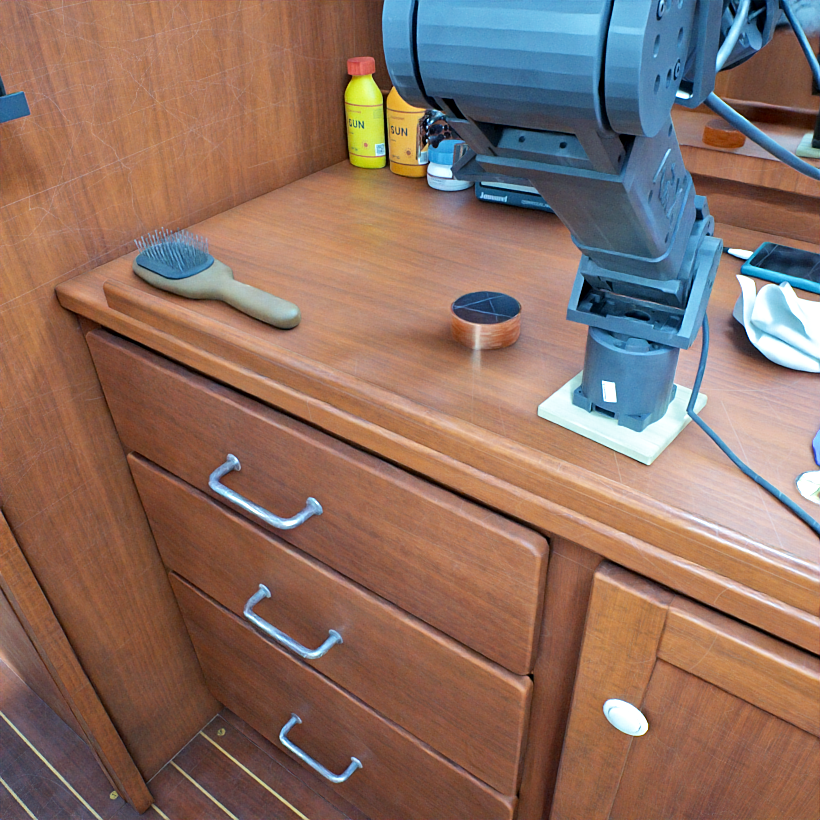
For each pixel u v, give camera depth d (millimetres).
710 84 245
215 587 856
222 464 658
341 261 742
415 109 885
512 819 697
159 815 1076
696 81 238
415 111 886
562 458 483
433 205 857
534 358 582
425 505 518
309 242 784
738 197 765
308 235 800
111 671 976
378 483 540
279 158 917
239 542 747
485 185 840
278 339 622
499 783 668
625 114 211
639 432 487
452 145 891
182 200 821
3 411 730
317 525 629
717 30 235
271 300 641
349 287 694
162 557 918
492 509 507
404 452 510
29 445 767
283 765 1134
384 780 843
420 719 700
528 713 592
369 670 713
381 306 661
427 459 498
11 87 631
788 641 406
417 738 740
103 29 679
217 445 668
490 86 223
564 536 454
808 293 653
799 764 431
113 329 692
